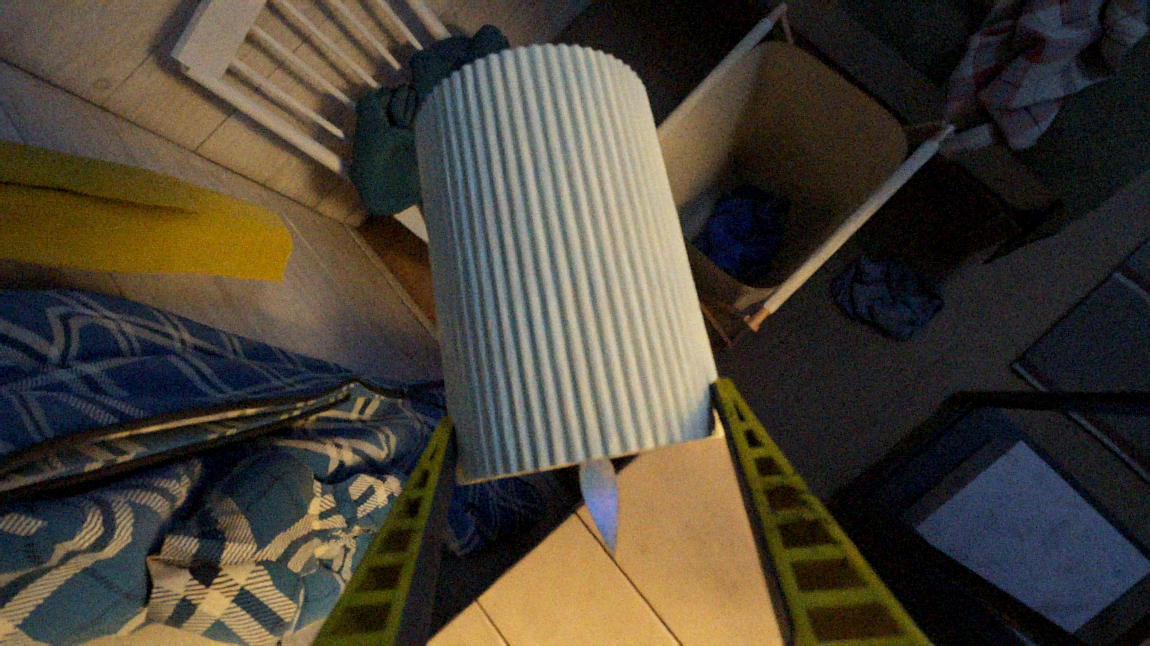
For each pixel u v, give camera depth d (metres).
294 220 1.402
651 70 1.647
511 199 0.162
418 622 0.126
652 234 0.168
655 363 0.153
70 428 0.299
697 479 0.477
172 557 0.340
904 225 1.448
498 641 0.493
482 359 0.158
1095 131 0.919
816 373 1.445
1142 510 1.266
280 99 1.251
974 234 1.258
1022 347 1.357
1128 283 1.319
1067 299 1.351
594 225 0.160
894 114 1.202
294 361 0.802
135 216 0.610
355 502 0.539
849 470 1.400
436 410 0.858
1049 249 1.373
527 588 0.494
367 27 1.261
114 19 0.929
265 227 0.771
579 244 0.158
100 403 0.336
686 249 1.043
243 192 1.269
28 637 0.279
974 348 1.378
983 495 1.118
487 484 0.940
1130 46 0.837
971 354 1.378
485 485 0.926
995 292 1.385
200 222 0.682
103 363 0.457
